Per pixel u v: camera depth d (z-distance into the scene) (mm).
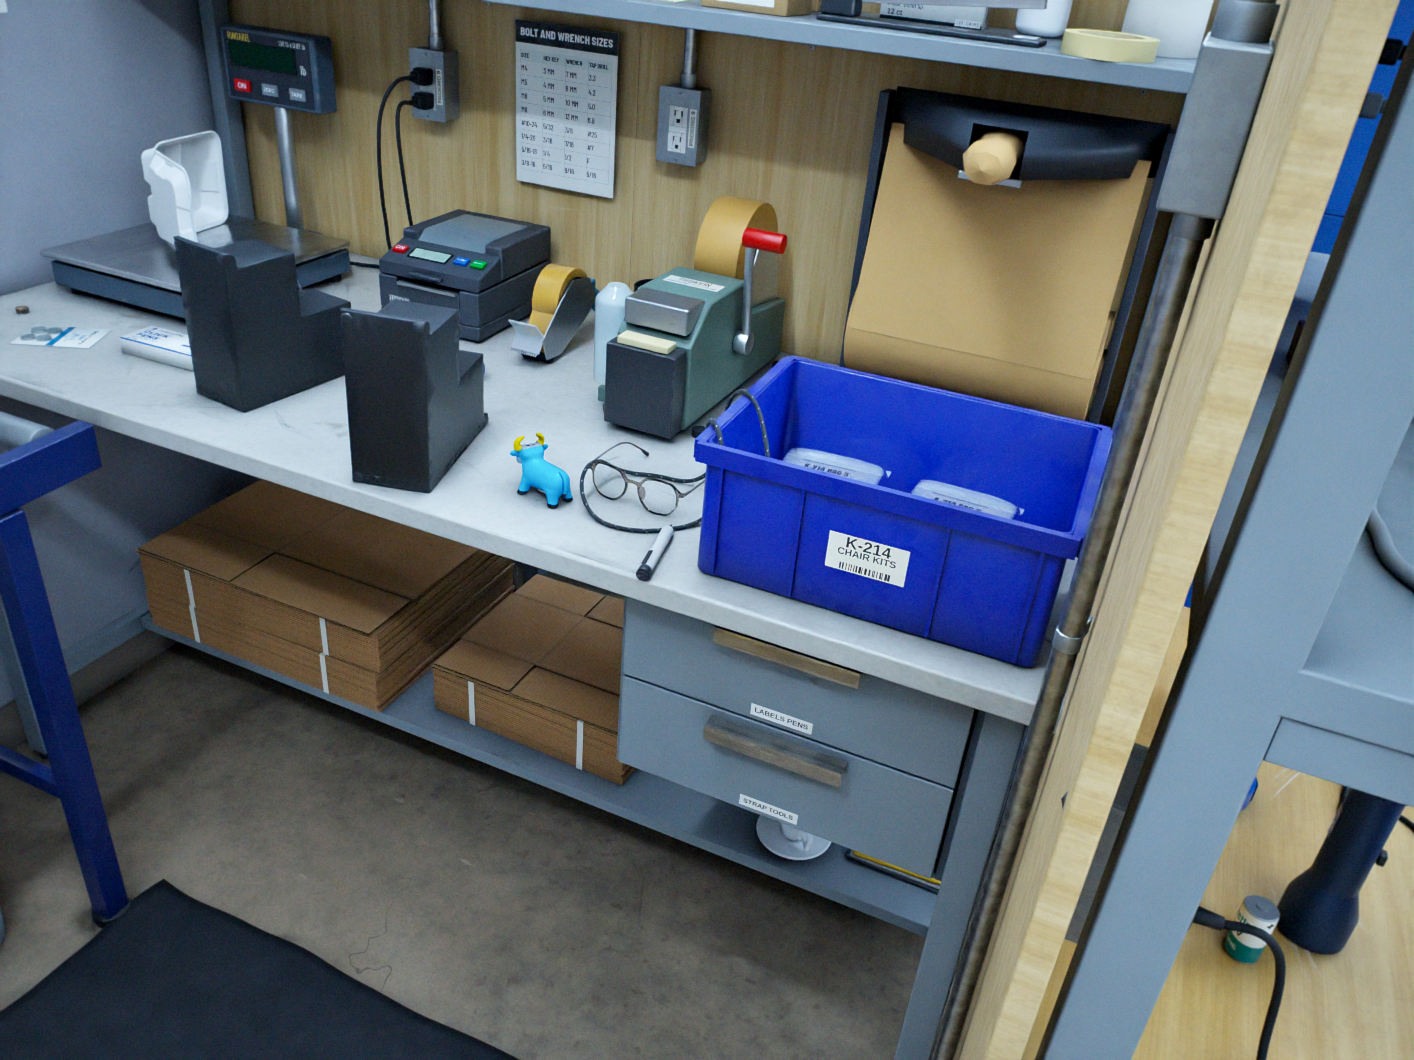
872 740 1293
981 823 1271
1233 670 455
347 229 2245
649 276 2005
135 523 2316
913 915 1751
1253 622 443
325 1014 1716
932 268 1608
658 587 1269
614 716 1934
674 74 1823
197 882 1933
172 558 2136
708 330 1584
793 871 1812
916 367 1663
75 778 1681
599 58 1846
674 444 1593
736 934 1925
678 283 1634
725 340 1656
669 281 1639
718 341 1631
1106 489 836
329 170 2200
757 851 1844
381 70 2050
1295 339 762
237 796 2117
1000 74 1620
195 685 2389
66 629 2228
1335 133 352
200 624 2188
